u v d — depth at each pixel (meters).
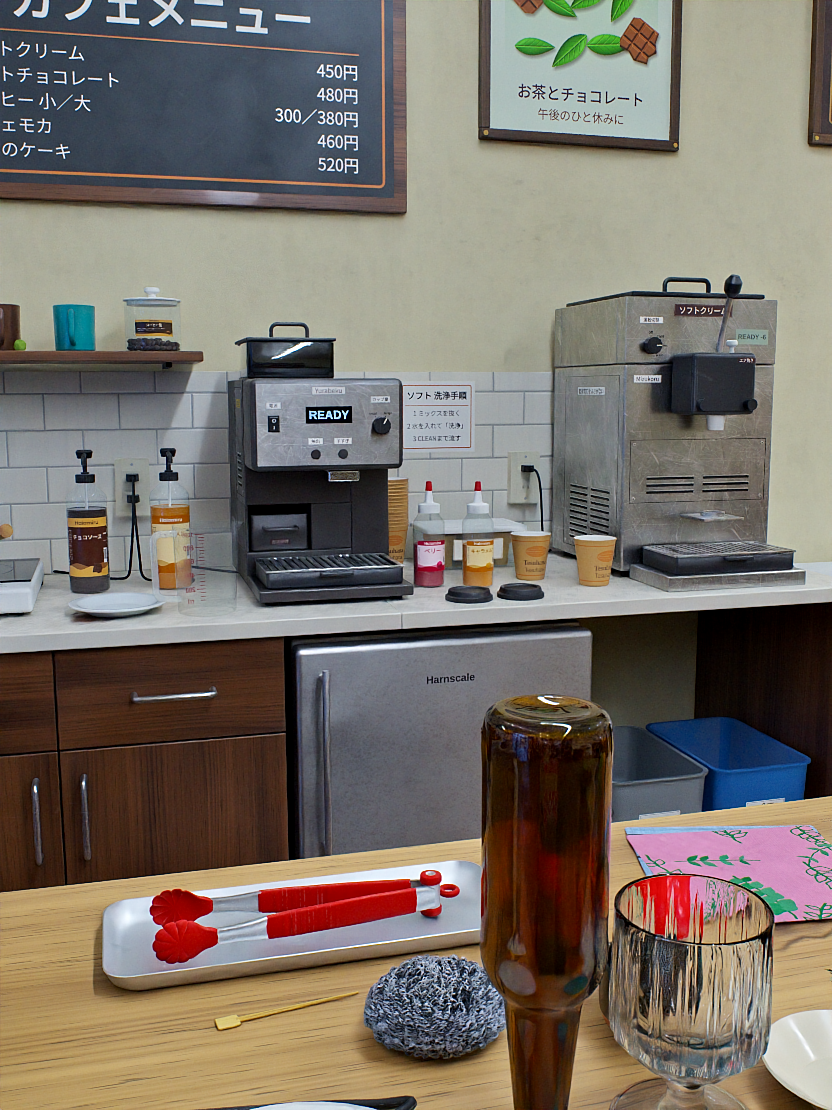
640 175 2.527
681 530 2.235
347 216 2.361
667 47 2.486
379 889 0.783
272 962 0.703
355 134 2.317
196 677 1.818
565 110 2.443
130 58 2.178
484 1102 0.581
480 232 2.445
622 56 2.461
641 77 2.479
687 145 2.548
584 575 2.130
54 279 2.221
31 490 2.255
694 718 2.759
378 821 1.930
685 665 2.739
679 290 2.593
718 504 2.249
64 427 2.255
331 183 2.318
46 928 0.772
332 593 1.948
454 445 2.483
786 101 2.600
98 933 0.765
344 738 1.892
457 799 1.965
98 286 2.246
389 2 2.297
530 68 2.408
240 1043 0.635
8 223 2.183
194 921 0.779
